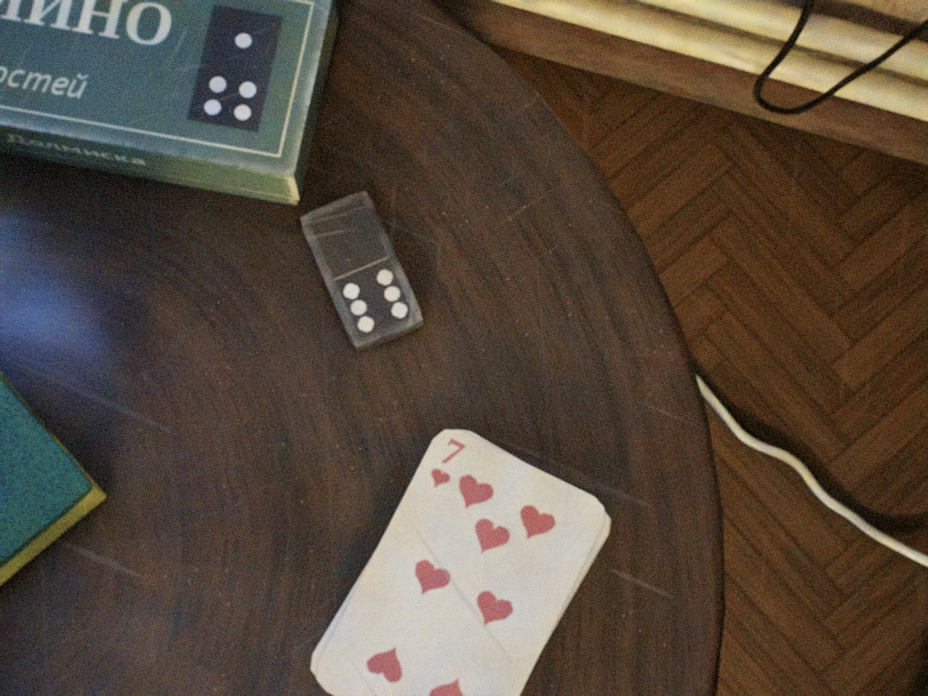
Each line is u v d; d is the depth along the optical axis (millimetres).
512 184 586
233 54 554
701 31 1154
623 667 551
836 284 1230
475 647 542
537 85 1262
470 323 576
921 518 1194
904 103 1146
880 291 1229
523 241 582
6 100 551
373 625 543
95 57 554
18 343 574
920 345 1220
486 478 553
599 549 552
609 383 571
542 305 577
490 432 568
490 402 570
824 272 1232
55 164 588
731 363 1217
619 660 552
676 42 1156
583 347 574
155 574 558
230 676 551
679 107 1259
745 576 1185
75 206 585
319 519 562
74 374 572
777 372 1216
